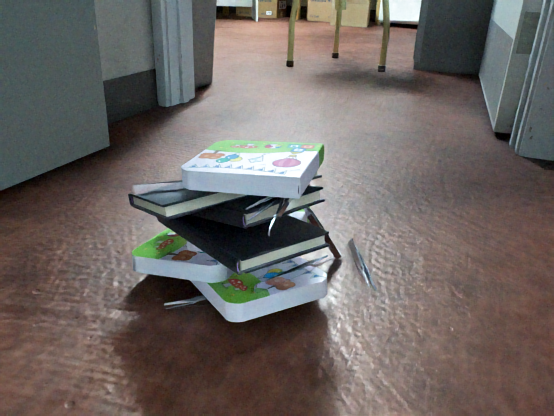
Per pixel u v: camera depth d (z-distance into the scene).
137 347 0.490
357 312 0.552
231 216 0.488
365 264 0.630
